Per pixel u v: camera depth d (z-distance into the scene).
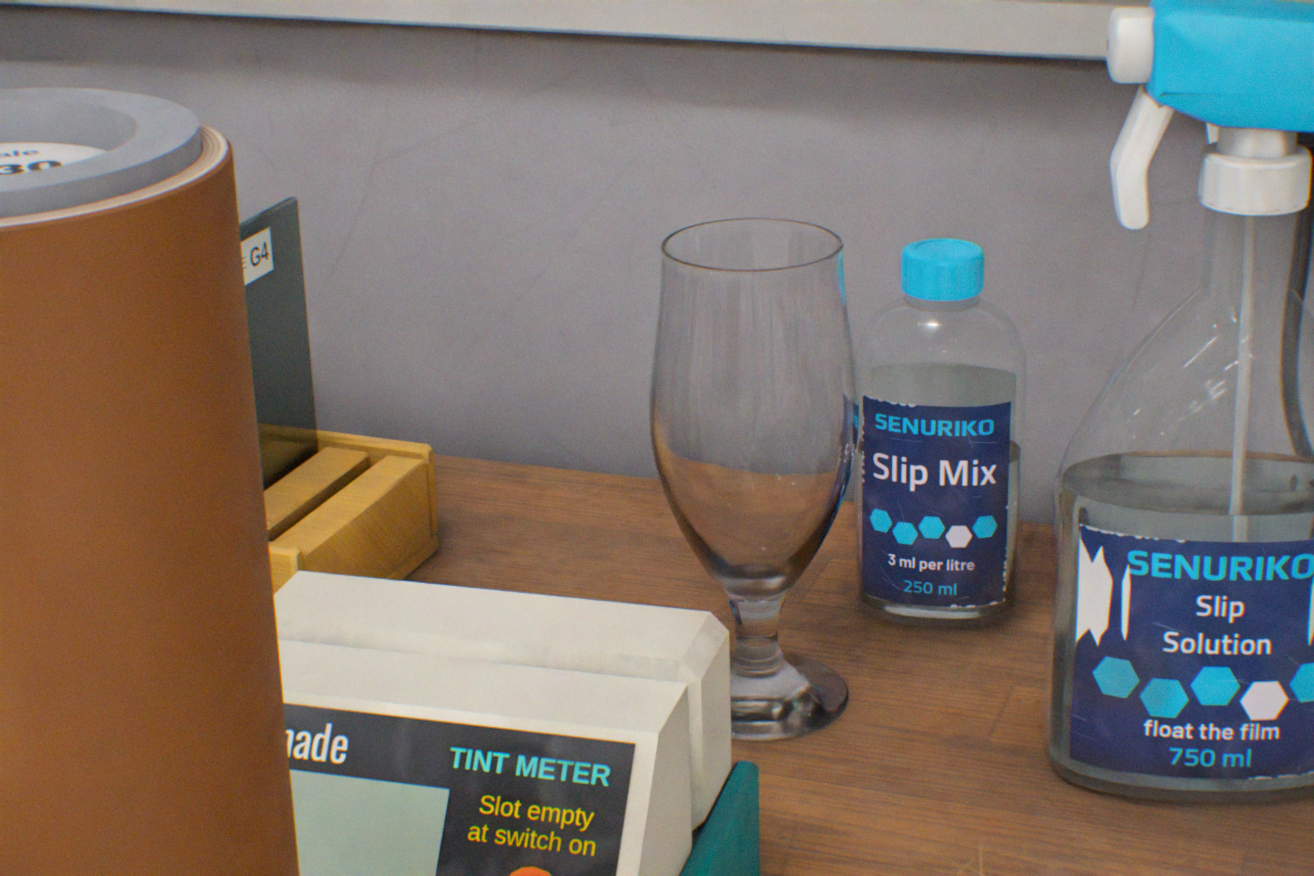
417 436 1.177
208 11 1.113
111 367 0.460
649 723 0.678
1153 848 0.808
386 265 1.149
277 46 1.127
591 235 1.106
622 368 1.126
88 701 0.479
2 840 0.486
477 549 1.051
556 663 0.722
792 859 0.807
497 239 1.124
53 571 0.467
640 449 1.138
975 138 1.028
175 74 1.151
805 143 1.055
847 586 1.006
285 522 0.976
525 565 1.034
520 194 1.111
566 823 0.671
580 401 1.139
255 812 0.519
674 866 0.702
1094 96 1.004
